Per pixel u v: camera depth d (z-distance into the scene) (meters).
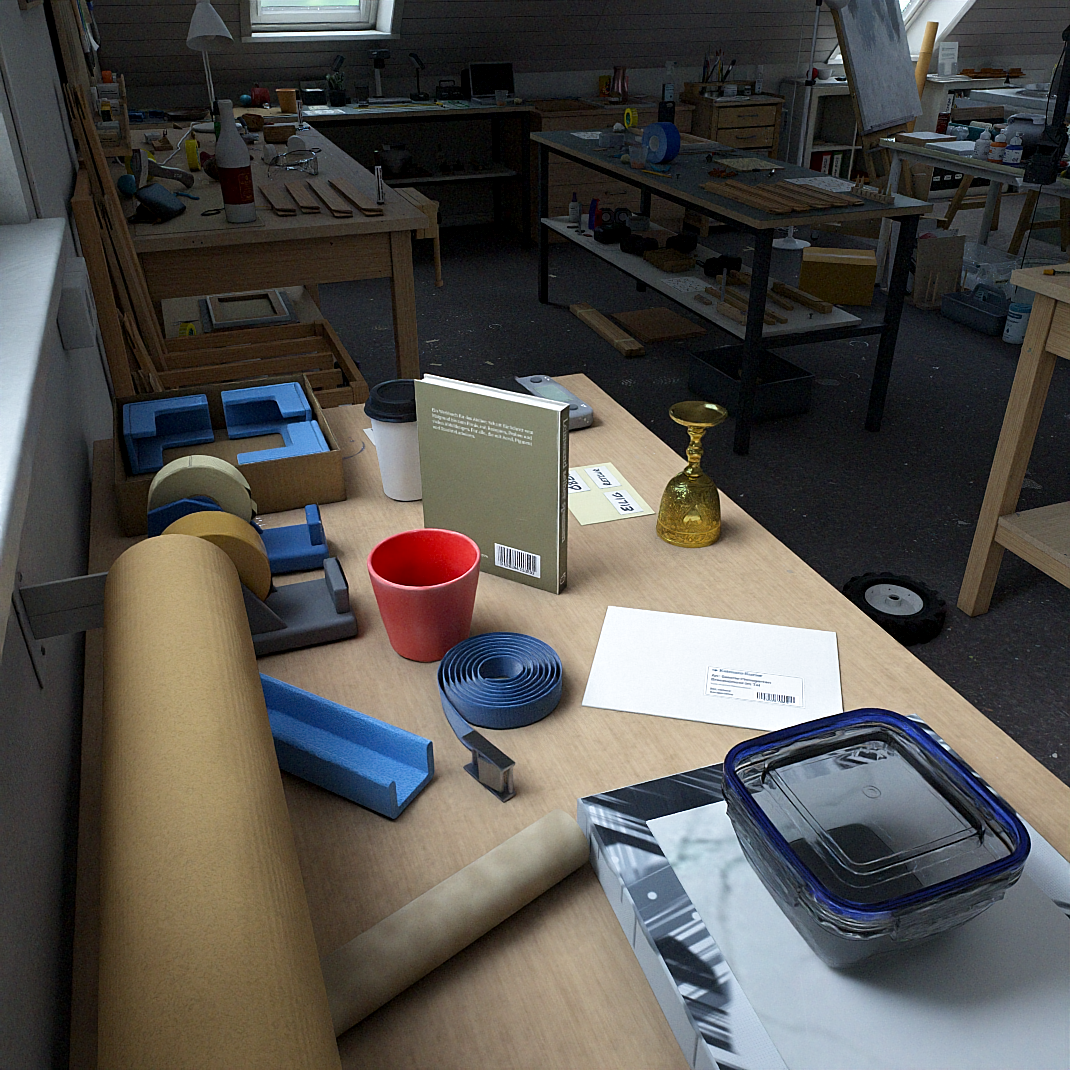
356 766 0.757
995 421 3.639
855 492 3.145
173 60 5.337
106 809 0.531
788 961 0.604
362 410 1.474
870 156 5.690
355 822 0.760
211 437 1.358
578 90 6.318
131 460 1.263
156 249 2.356
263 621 0.928
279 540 1.085
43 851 0.677
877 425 3.545
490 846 0.739
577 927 0.676
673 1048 0.600
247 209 2.466
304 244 2.519
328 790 0.789
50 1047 0.601
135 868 0.475
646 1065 0.590
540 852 0.681
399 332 2.710
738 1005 0.581
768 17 6.244
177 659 0.608
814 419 3.658
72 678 0.918
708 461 3.346
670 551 1.114
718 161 3.825
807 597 1.031
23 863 0.619
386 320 4.707
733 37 6.340
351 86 5.833
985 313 4.474
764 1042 0.561
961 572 2.726
